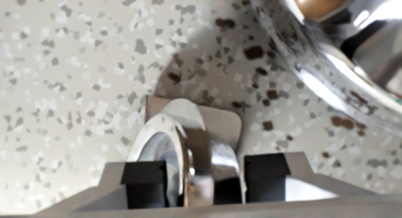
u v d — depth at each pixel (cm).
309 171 14.6
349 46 16.7
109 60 21.0
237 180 16.3
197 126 16.3
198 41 21.0
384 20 15.9
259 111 20.9
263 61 21.0
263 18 20.6
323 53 17.4
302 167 14.8
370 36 16.3
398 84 16.7
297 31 17.8
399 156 20.9
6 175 20.9
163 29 21.0
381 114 18.7
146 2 21.0
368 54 16.6
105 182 14.6
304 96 20.9
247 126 20.9
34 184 20.9
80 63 21.0
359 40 16.5
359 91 17.6
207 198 15.0
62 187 20.9
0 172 20.9
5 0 21.0
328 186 13.5
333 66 17.5
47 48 21.0
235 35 21.0
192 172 15.4
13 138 20.9
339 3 16.3
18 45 21.0
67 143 20.9
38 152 20.9
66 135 20.9
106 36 21.0
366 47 16.5
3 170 20.9
